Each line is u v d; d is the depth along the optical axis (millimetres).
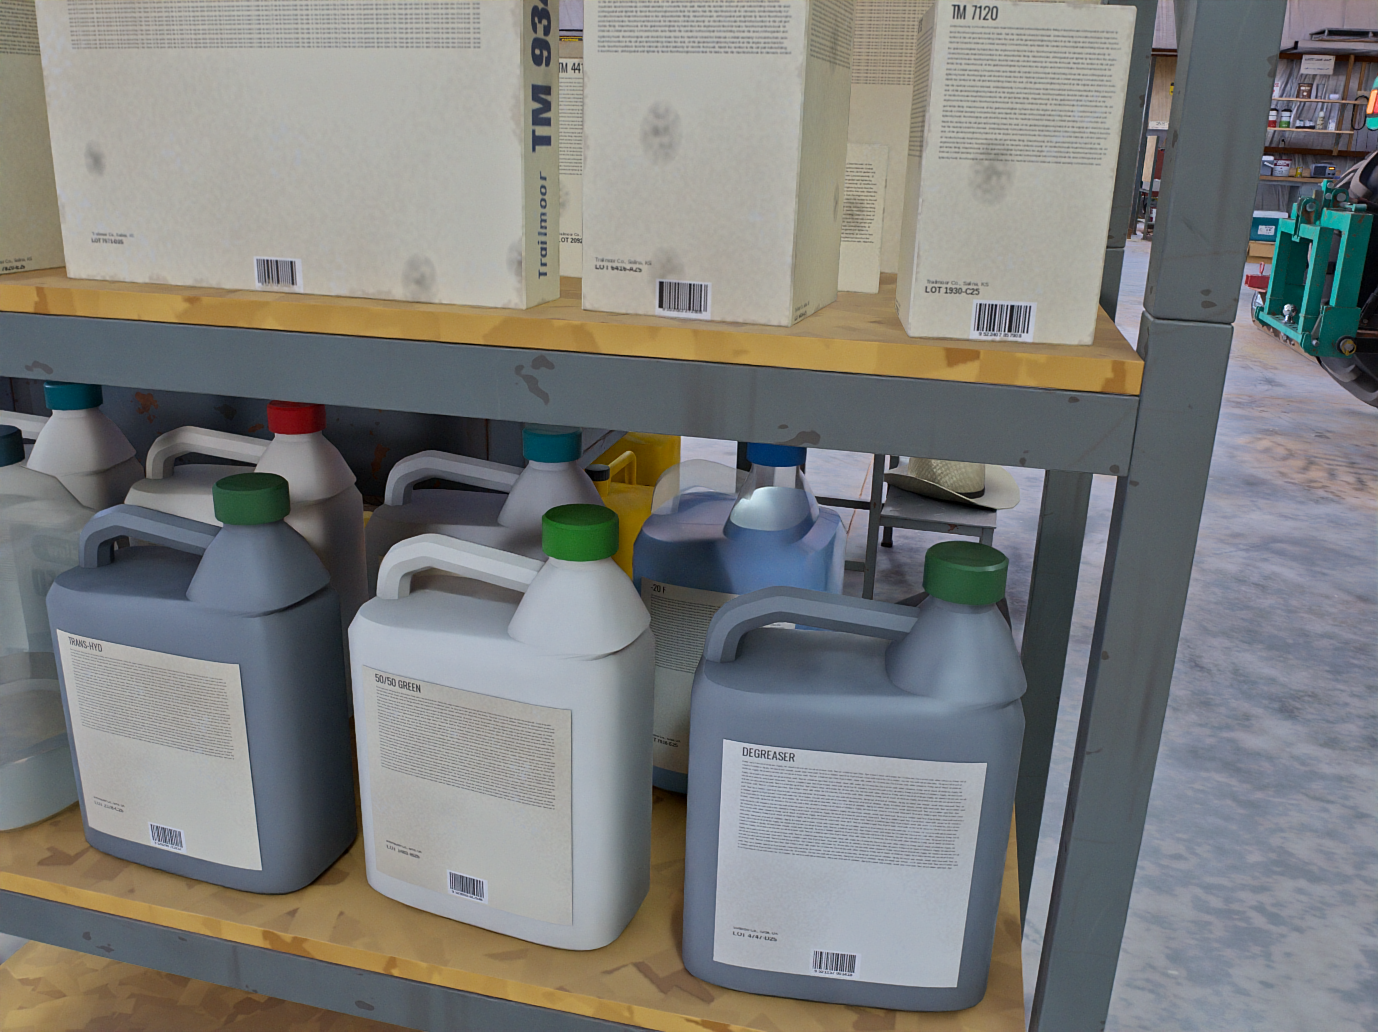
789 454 867
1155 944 1607
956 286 549
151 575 771
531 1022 721
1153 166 14338
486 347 590
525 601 695
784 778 650
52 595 759
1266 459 4219
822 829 657
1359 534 3407
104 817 795
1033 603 980
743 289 577
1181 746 2152
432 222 602
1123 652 560
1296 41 12050
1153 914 1671
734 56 545
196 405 1209
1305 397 5347
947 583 635
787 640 708
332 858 809
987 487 2855
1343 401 5292
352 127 598
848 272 711
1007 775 643
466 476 913
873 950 678
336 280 627
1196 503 531
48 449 988
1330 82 12660
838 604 661
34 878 793
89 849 828
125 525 764
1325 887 1741
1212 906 1692
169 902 775
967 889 661
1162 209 511
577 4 14324
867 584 2707
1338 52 12584
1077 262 541
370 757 745
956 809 643
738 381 564
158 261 655
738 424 571
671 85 558
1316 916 1673
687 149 565
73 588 751
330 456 957
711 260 577
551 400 590
